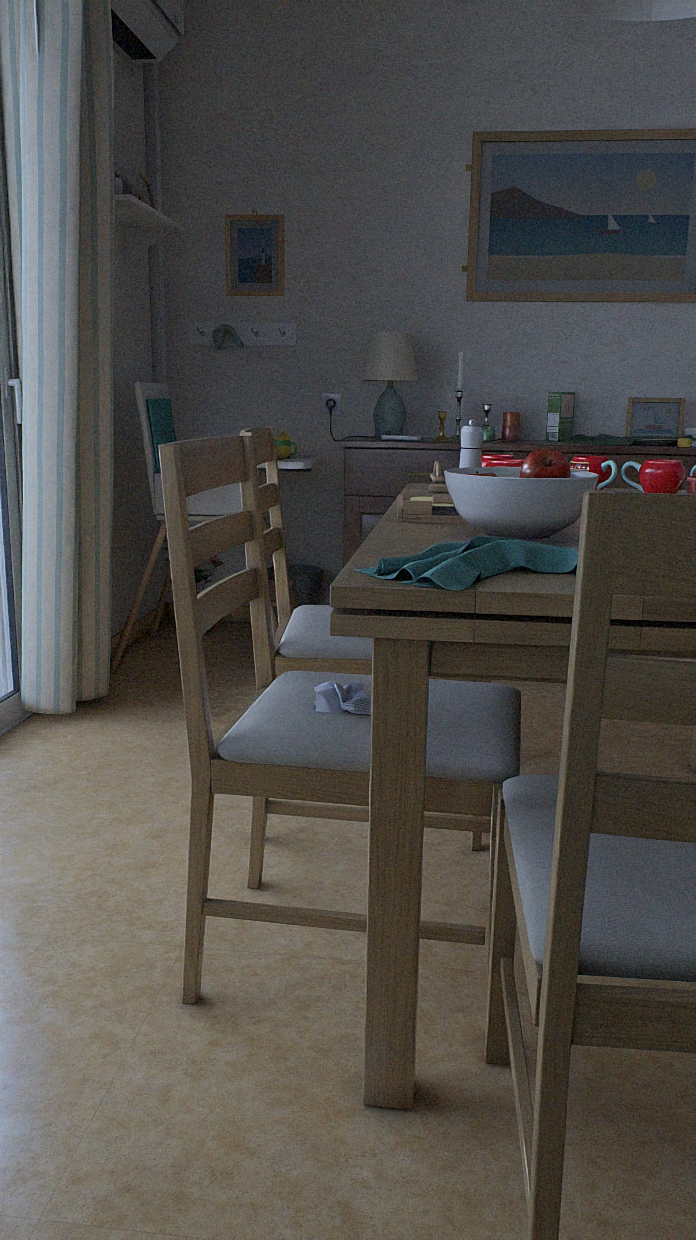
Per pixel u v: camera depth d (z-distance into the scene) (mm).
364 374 3737
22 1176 1222
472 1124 1322
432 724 1544
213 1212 1172
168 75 3806
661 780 816
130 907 1868
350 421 4022
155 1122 1316
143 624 3981
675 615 1117
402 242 3842
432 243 3829
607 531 756
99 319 2812
